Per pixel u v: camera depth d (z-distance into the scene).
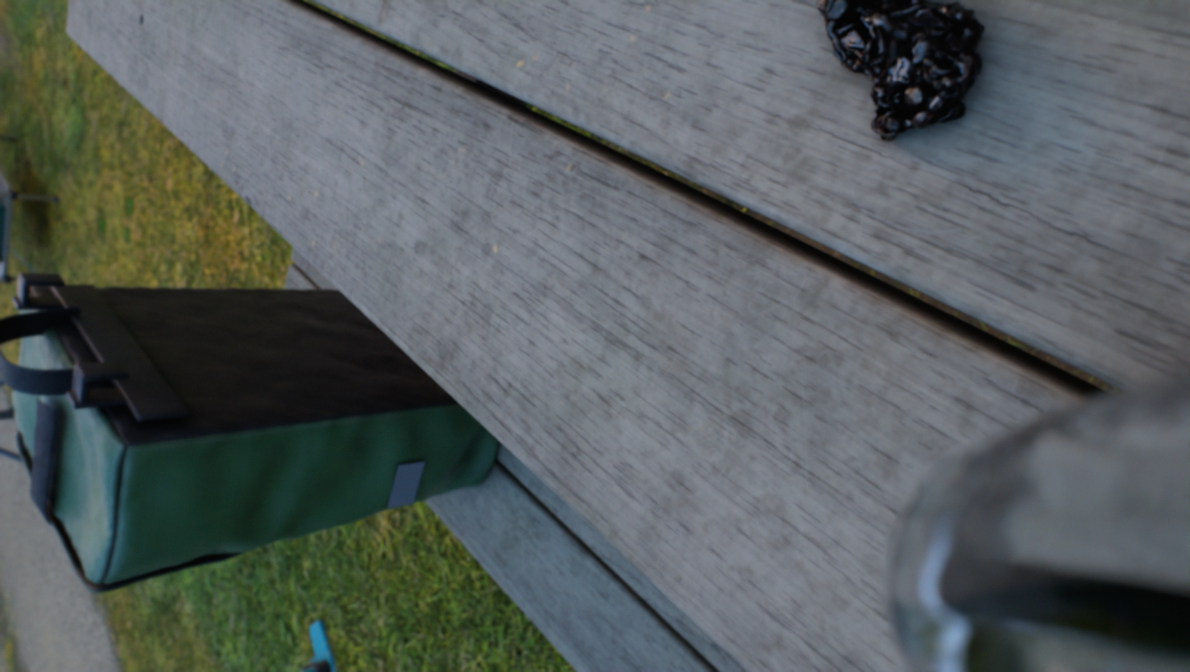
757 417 0.246
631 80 0.276
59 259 3.590
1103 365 0.182
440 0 0.351
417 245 0.369
